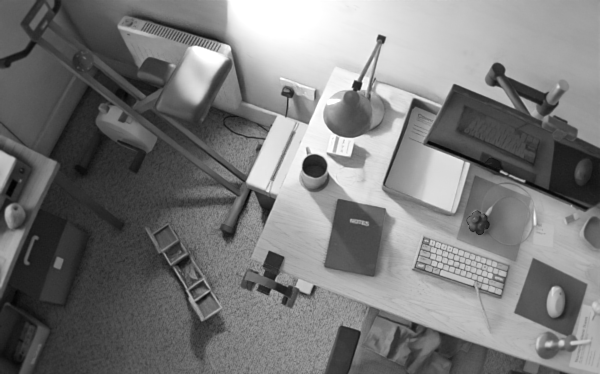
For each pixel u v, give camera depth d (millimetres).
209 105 1399
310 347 2097
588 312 1431
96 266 2174
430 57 1467
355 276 1460
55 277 1960
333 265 1457
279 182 1956
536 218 1518
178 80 1403
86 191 2287
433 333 1616
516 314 1431
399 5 1305
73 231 2038
